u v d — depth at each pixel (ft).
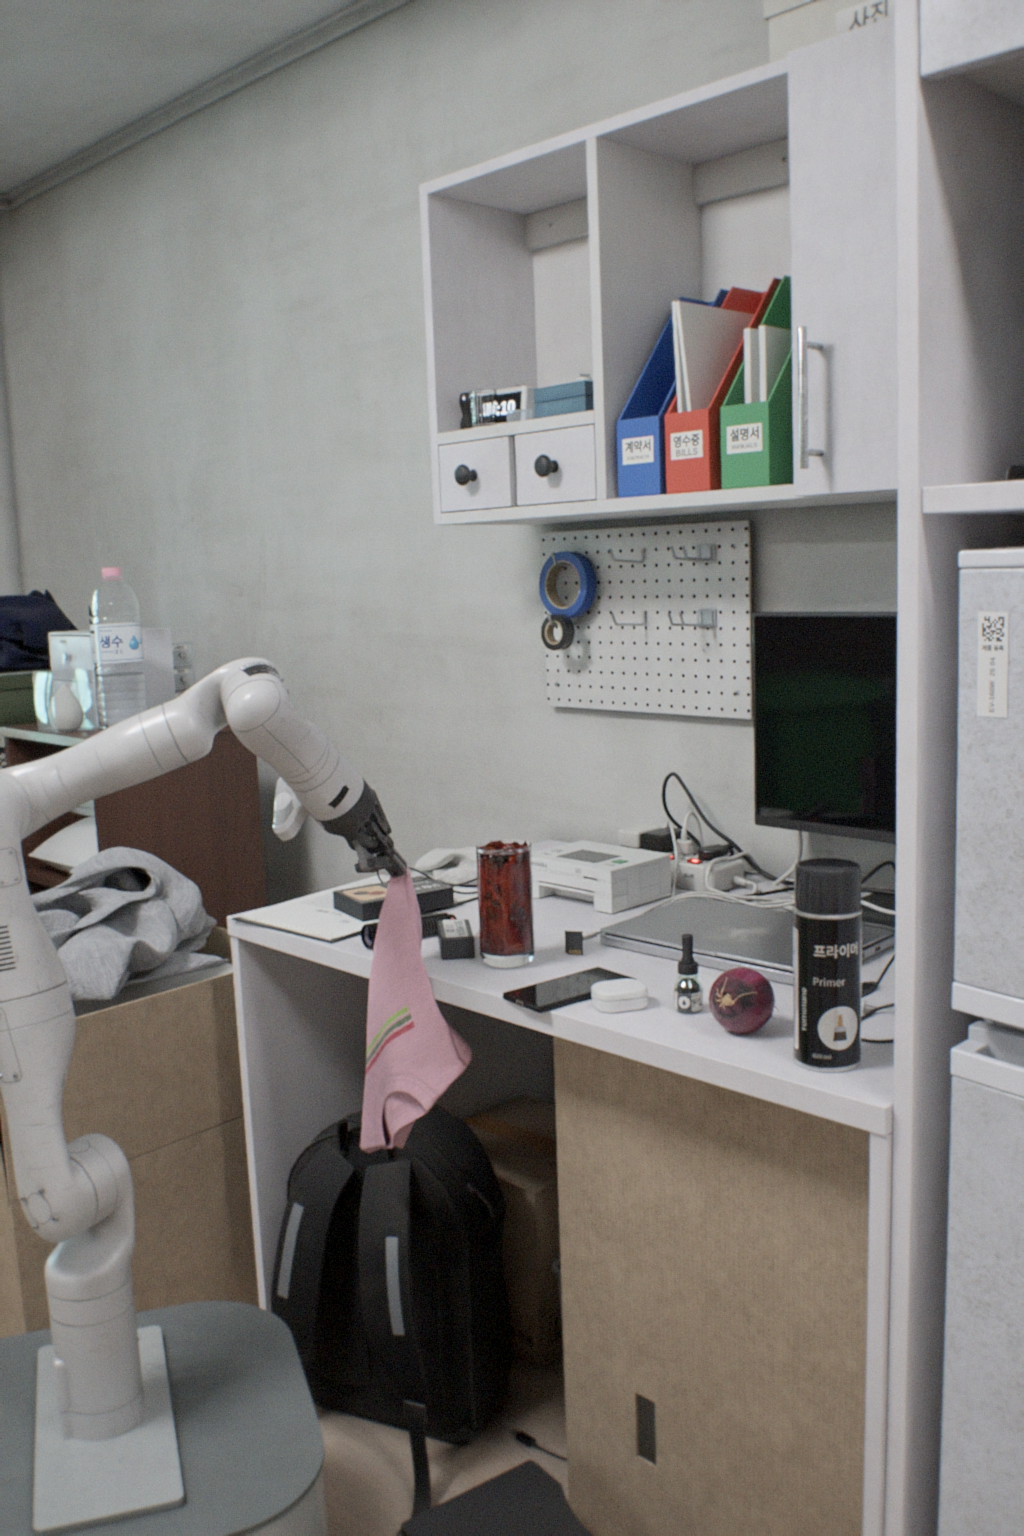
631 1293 5.215
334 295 8.803
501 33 7.440
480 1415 6.205
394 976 5.442
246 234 9.419
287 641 9.702
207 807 8.733
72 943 6.599
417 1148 6.097
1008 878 3.566
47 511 12.171
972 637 3.567
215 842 8.798
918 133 3.492
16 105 9.626
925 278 3.571
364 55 8.283
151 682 8.986
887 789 5.902
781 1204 4.621
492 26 7.481
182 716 4.624
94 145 10.590
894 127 4.927
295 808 5.067
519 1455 6.118
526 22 7.297
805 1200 4.544
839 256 5.166
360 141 8.417
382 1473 6.023
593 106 7.044
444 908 6.436
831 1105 4.063
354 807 5.044
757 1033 4.593
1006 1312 3.728
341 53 8.437
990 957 3.640
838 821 6.107
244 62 9.030
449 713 8.527
